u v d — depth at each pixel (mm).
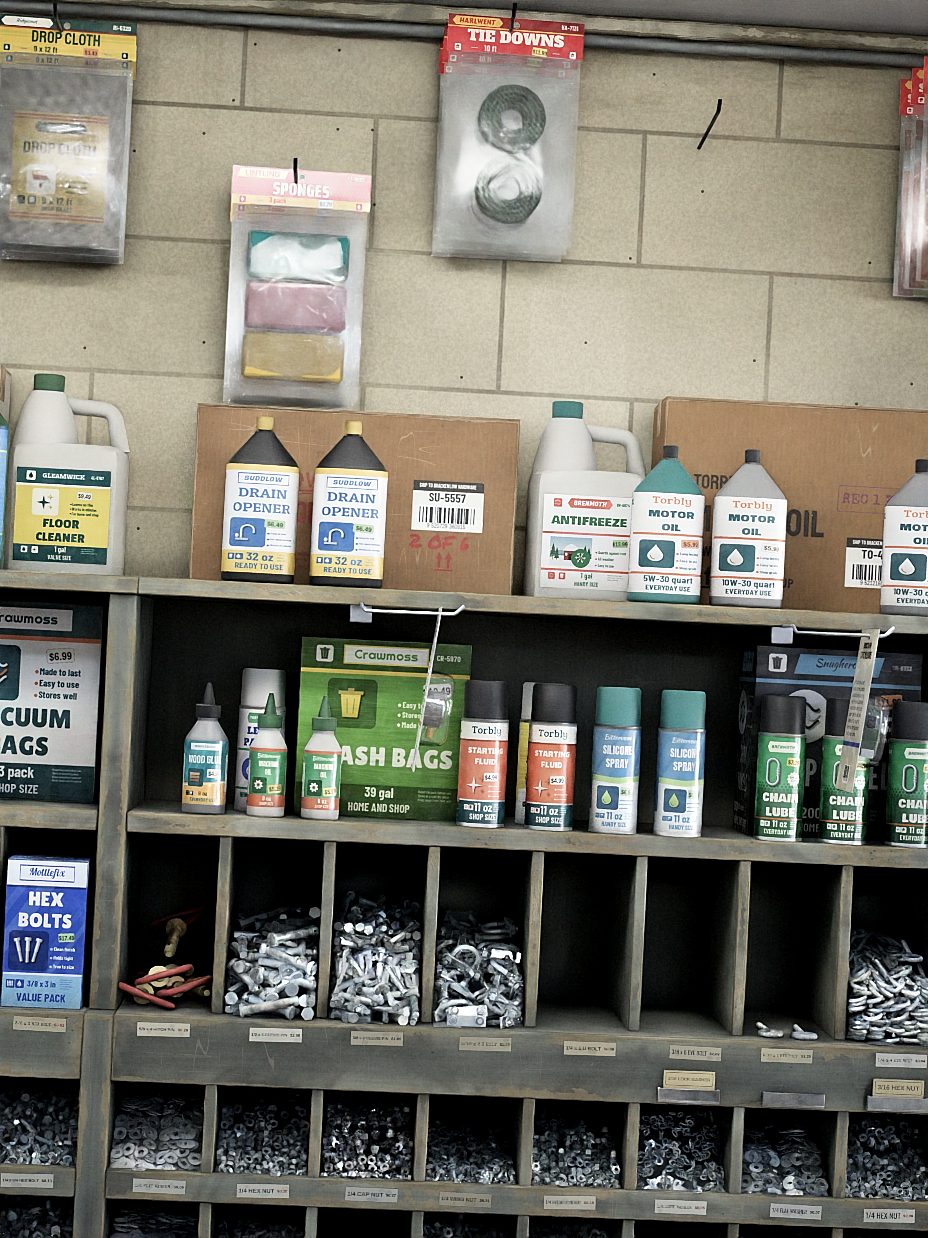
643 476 3548
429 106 3692
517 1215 3312
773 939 3647
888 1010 3378
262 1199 3289
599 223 3702
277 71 3682
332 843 3351
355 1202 3294
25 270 3662
